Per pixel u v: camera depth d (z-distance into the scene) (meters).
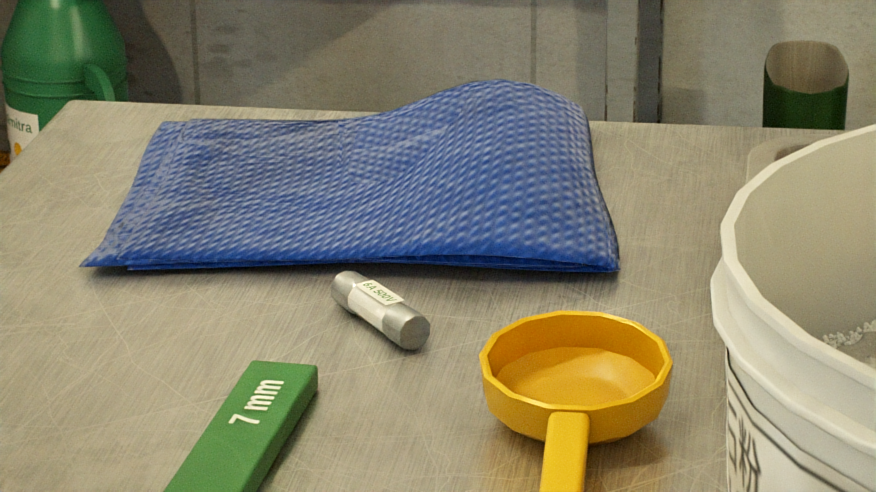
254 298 0.646
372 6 2.634
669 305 0.639
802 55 2.463
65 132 0.780
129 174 0.741
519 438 0.563
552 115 0.744
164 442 0.563
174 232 0.681
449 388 0.590
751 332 0.400
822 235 0.475
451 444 0.561
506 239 0.660
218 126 0.772
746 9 2.571
